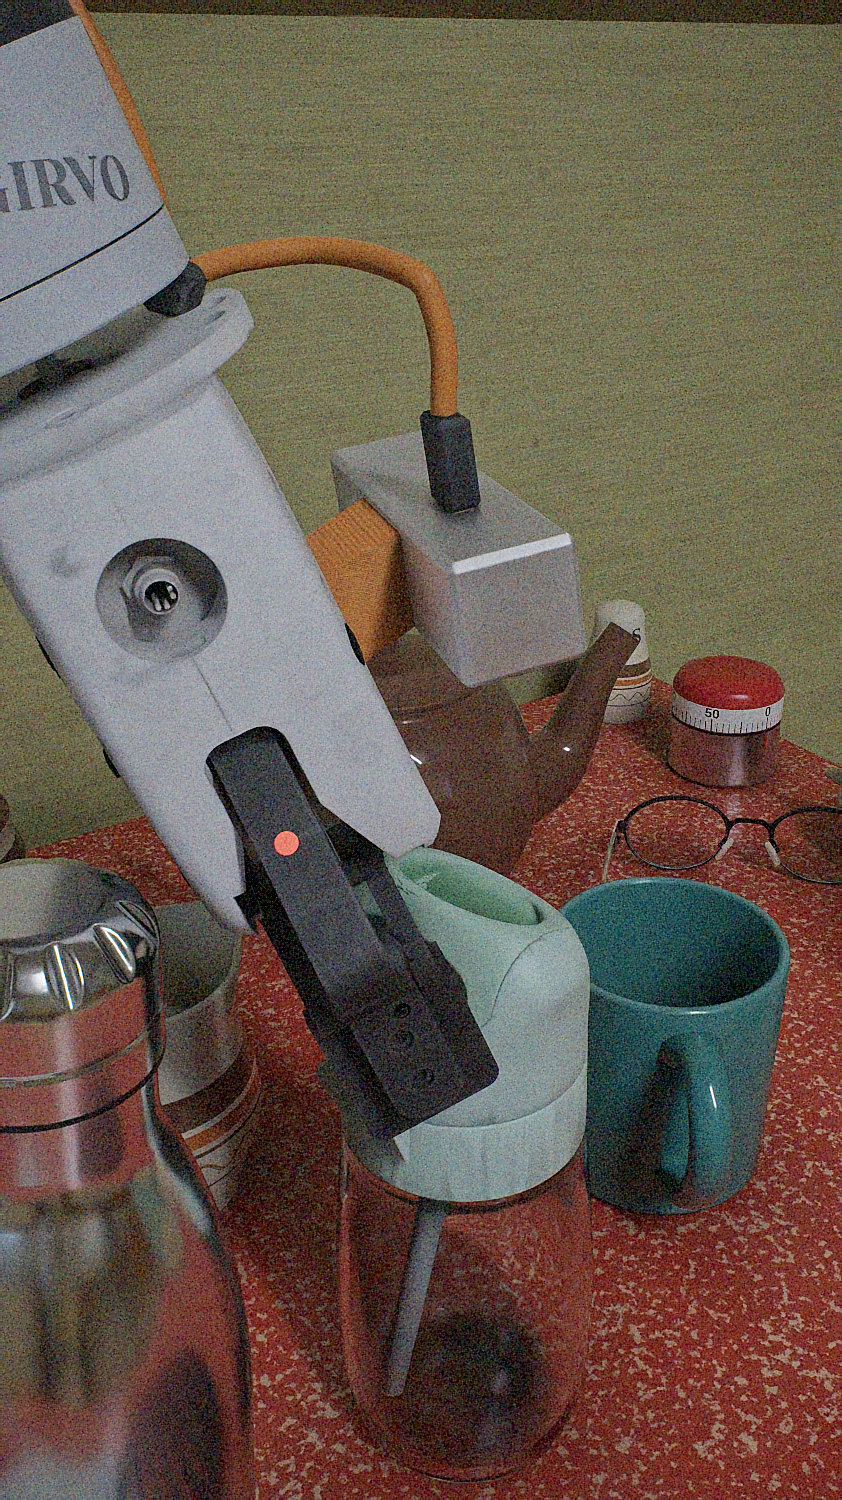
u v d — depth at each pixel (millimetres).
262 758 230
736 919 473
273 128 655
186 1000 480
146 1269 239
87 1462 238
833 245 893
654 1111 432
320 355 715
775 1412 388
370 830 241
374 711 233
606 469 856
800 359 916
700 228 825
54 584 210
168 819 229
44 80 198
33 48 196
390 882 260
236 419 218
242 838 240
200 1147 431
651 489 884
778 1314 419
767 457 934
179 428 206
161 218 221
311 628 223
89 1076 220
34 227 200
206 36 622
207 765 232
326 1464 376
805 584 1008
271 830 227
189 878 238
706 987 493
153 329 242
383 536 259
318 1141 493
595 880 654
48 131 199
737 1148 448
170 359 215
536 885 651
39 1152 225
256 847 226
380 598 263
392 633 267
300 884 224
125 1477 242
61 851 689
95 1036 218
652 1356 406
